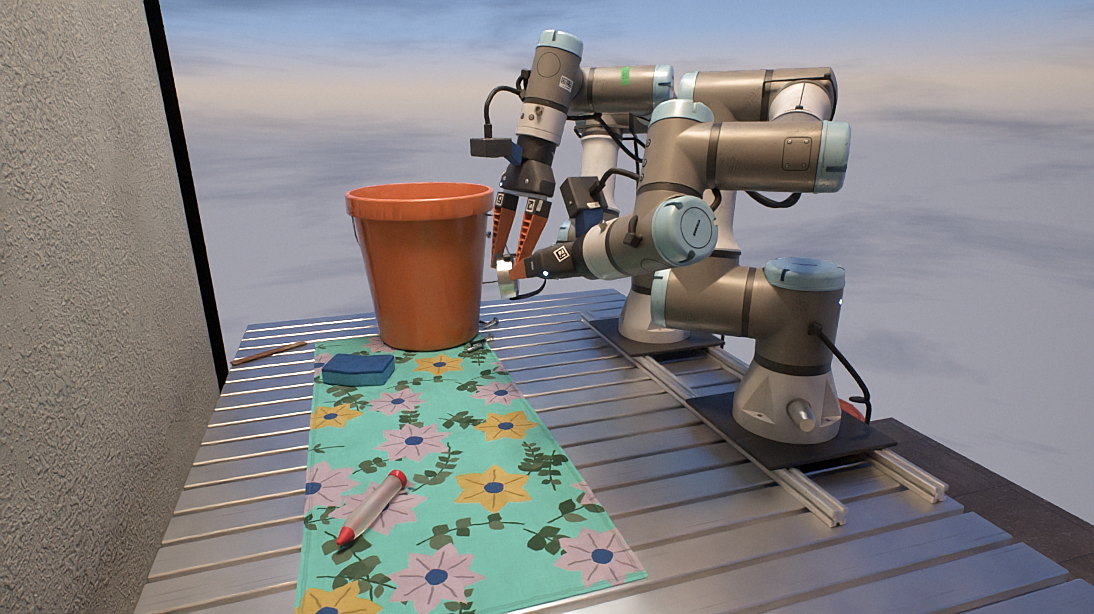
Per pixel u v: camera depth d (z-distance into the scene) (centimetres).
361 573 57.4
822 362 72.7
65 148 64.9
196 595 55.3
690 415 86.3
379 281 106.2
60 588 54.1
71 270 63.0
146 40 100.0
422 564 58.4
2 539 46.5
